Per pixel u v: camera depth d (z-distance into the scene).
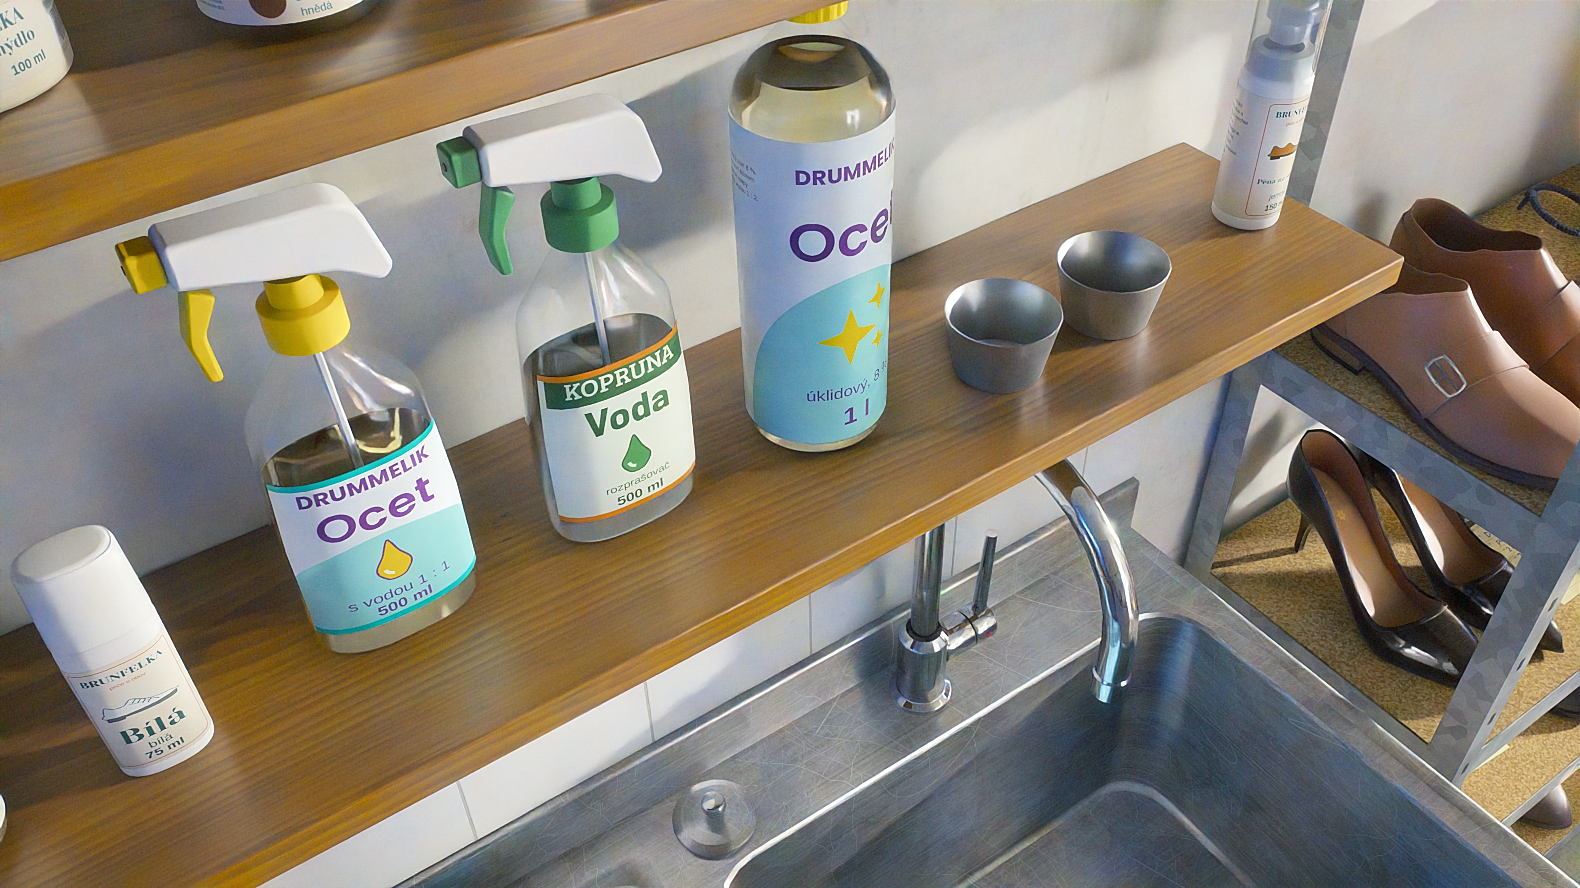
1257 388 1.228
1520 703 1.258
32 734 0.615
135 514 0.670
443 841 0.945
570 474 0.661
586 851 1.027
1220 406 1.284
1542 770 1.547
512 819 0.978
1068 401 0.778
